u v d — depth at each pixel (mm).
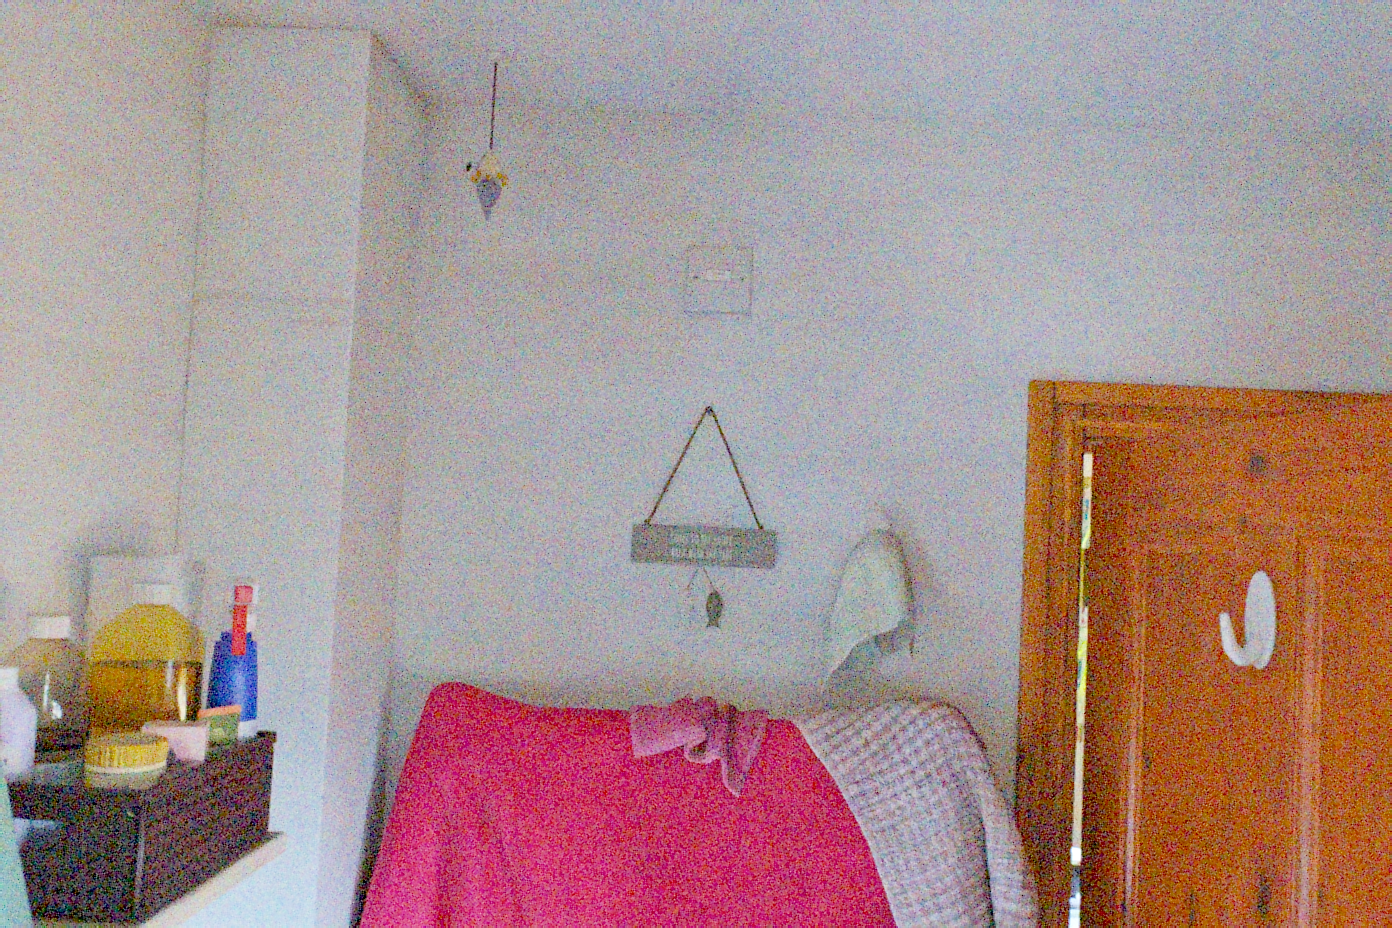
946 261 1491
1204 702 1192
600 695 1479
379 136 1346
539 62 1372
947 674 1463
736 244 1503
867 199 1499
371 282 1341
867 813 1355
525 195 1517
